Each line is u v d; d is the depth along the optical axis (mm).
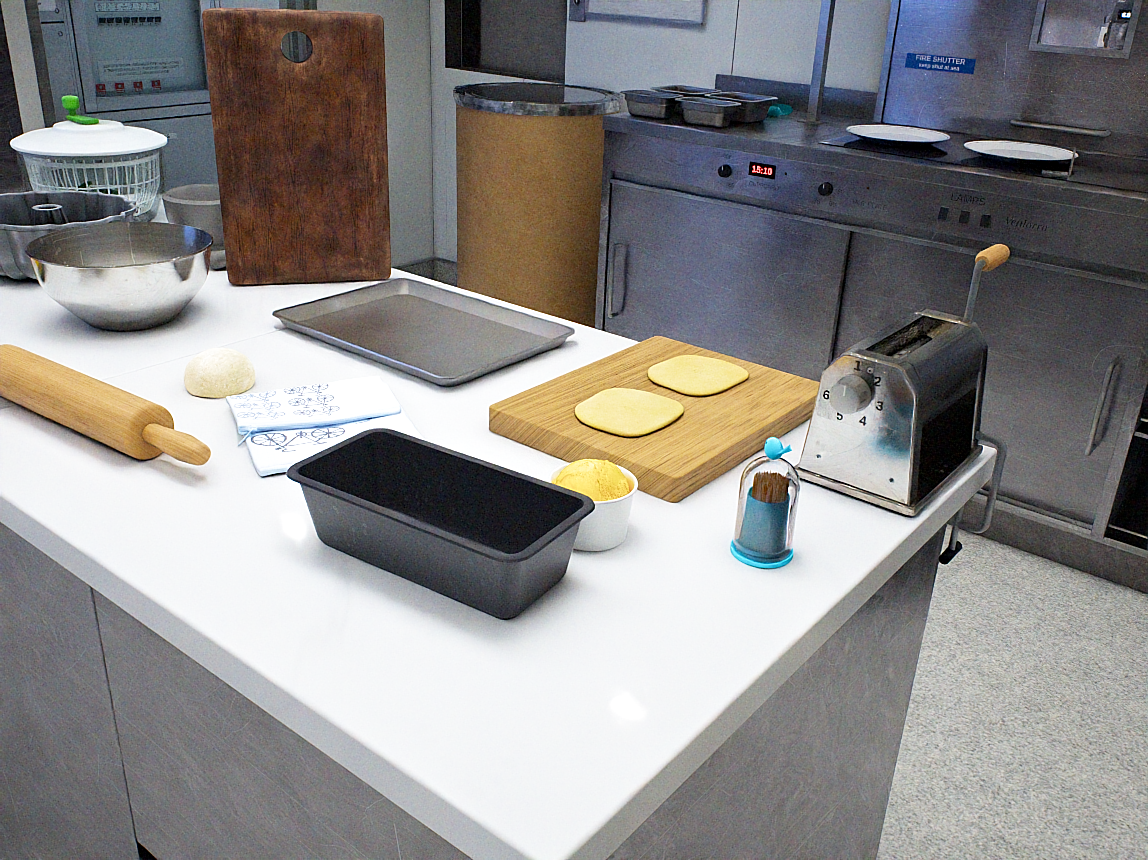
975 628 2355
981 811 1846
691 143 2872
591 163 3448
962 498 1142
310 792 861
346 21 1526
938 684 2166
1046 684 2181
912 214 2558
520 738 732
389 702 761
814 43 3210
